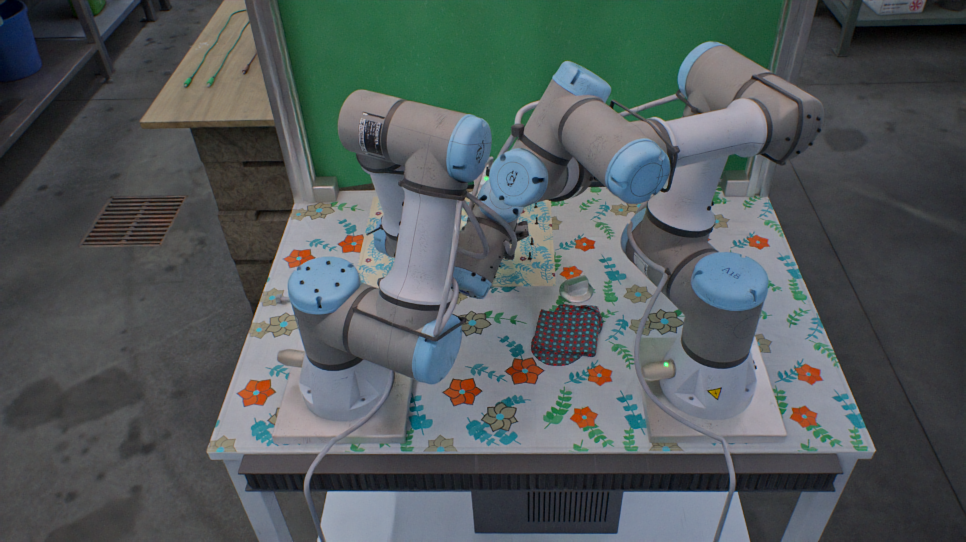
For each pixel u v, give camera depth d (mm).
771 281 1251
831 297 2359
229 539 1815
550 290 1253
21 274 2570
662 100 985
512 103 1363
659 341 1136
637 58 1307
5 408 2138
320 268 970
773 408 1037
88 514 1878
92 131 3263
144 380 2199
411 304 891
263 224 2016
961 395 2061
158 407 2123
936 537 1760
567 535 1546
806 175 2847
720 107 878
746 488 1015
